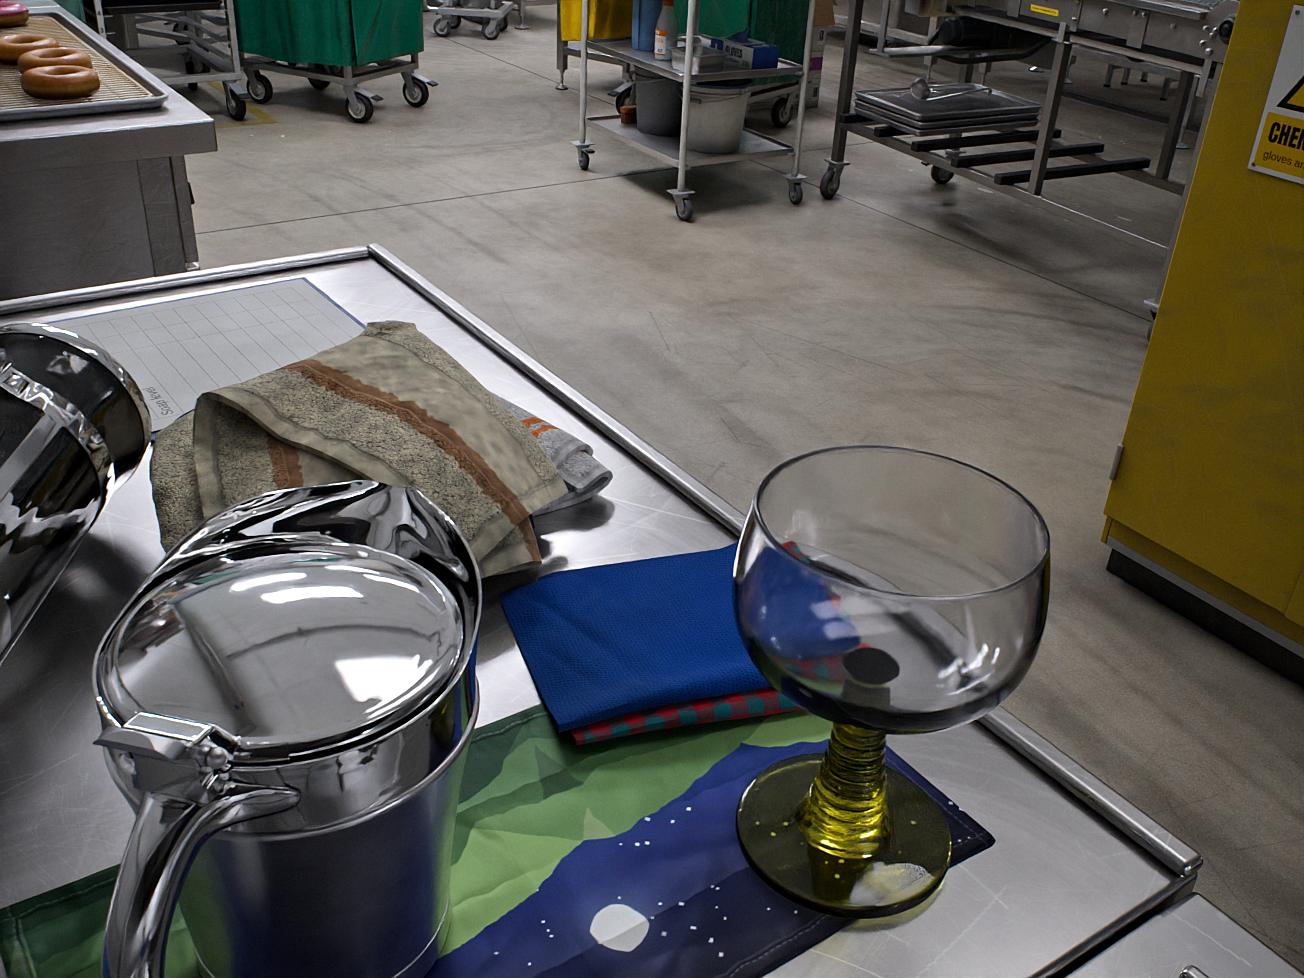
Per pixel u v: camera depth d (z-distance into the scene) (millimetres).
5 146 1348
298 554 402
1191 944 459
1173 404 2079
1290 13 1755
